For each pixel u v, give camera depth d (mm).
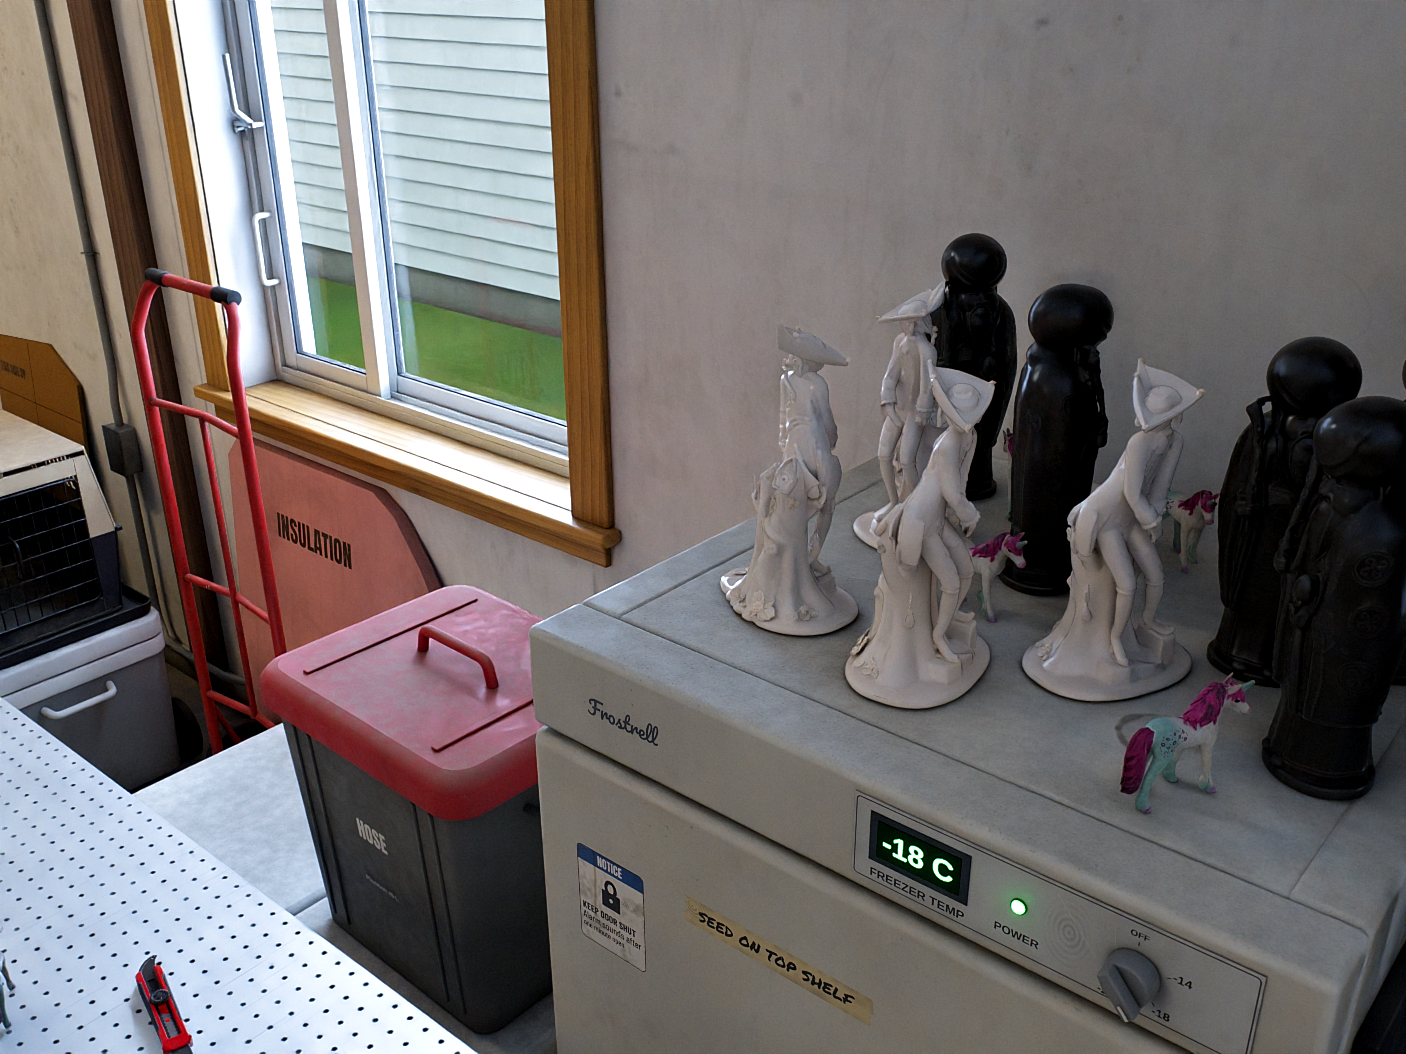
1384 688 895
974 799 936
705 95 1755
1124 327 1476
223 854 2089
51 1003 1387
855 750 993
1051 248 1503
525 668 1759
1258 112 1314
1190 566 1285
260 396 2778
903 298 1654
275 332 2831
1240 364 1405
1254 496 1018
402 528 2519
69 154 2938
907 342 1241
